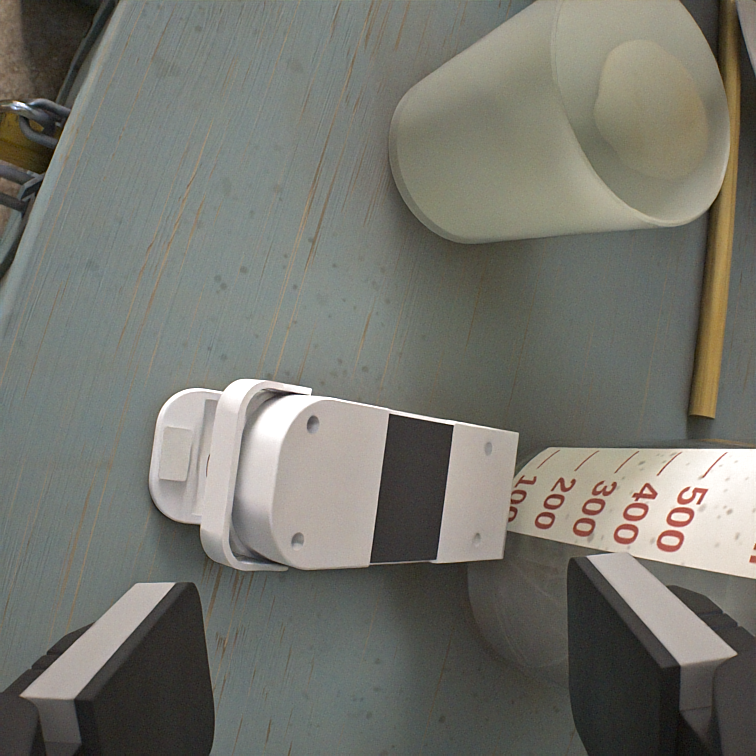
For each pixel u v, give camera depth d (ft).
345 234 0.819
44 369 0.662
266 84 0.777
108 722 0.202
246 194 0.764
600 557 0.296
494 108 0.926
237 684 0.742
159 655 0.255
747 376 1.172
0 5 3.156
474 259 0.902
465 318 0.893
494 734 0.901
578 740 0.973
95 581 0.677
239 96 0.762
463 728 0.878
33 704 0.182
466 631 0.883
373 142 0.839
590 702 0.274
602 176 1.016
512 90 0.942
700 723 0.182
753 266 1.191
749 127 1.207
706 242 1.127
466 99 0.905
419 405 0.858
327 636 0.793
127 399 0.700
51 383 0.665
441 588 0.867
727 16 1.158
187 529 0.724
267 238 0.774
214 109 0.749
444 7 0.894
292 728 0.769
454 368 0.883
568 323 0.974
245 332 0.760
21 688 0.229
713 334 1.079
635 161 1.020
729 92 1.134
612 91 0.997
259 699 0.752
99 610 0.678
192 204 0.736
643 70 1.003
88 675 0.210
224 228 0.752
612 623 0.242
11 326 0.649
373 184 0.838
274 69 0.782
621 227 1.031
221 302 0.749
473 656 0.887
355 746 0.805
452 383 0.881
